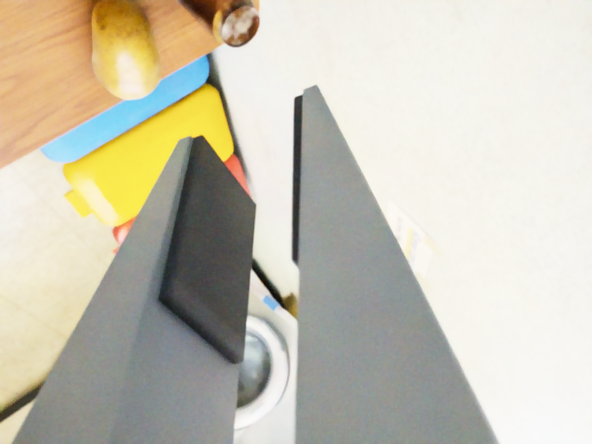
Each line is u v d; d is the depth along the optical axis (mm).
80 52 552
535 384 698
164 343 65
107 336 63
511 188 498
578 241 461
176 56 630
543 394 695
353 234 56
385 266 52
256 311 2221
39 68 536
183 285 69
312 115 75
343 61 630
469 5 410
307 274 56
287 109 889
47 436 56
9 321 1863
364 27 550
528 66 395
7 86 529
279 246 1682
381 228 55
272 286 2409
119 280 69
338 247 56
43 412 59
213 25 514
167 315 67
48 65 540
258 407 1983
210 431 68
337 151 67
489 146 489
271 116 983
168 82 1002
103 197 1105
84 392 58
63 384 61
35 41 515
